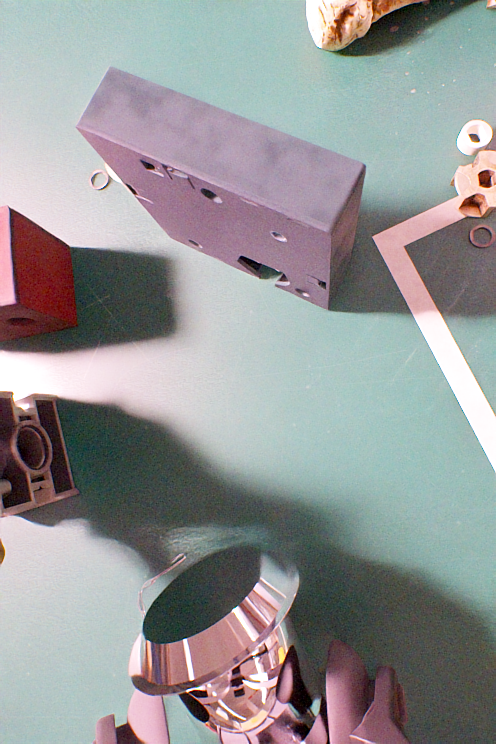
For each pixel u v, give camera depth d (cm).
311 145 13.7
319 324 22.7
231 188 13.9
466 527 20.4
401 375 21.8
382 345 22.1
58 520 23.2
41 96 27.2
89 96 26.7
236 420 22.6
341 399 22.0
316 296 21.1
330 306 22.8
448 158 23.0
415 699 19.7
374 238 22.9
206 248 22.7
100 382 24.0
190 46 26.2
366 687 16.0
